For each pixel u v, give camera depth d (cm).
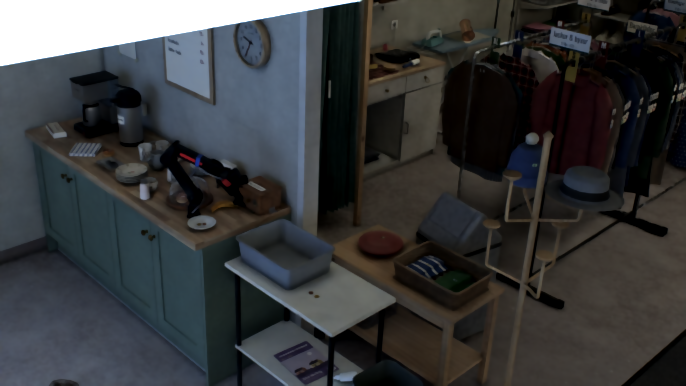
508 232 594.7
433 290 394.3
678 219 625.6
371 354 455.0
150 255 429.4
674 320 498.5
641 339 478.8
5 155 503.4
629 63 500.3
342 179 567.9
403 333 445.0
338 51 520.6
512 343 379.1
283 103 401.5
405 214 614.4
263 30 392.8
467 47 781.0
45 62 501.3
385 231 448.3
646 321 496.2
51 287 503.6
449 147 553.9
